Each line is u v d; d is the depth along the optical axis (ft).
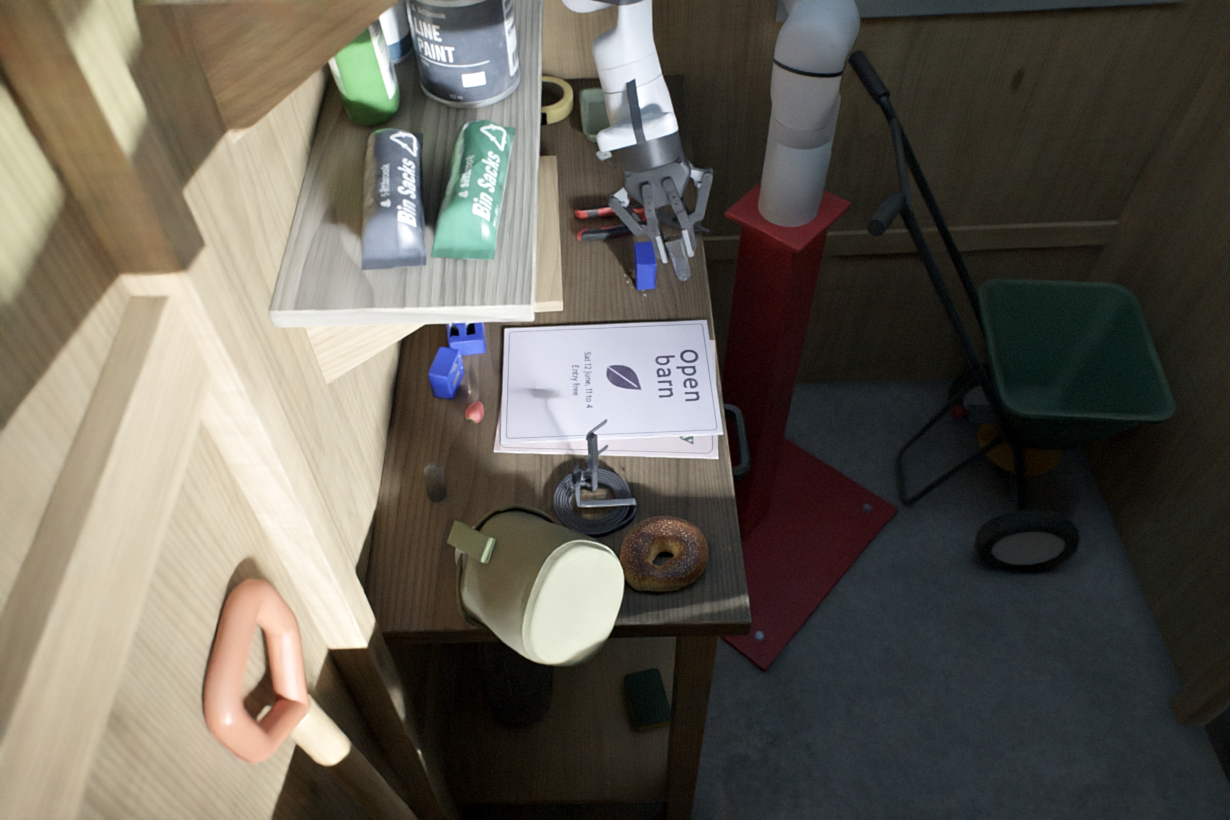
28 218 1.669
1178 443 6.408
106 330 1.911
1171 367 6.460
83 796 1.794
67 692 1.601
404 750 4.060
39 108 1.669
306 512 2.680
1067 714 6.365
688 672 4.142
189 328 2.087
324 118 3.377
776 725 6.365
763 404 5.902
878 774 6.160
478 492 4.040
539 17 3.742
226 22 2.328
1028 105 6.102
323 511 2.836
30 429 1.656
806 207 4.821
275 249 2.886
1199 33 5.751
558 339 4.550
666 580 3.679
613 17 5.604
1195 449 6.229
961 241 6.907
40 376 1.688
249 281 2.669
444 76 3.312
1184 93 6.031
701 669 4.119
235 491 2.528
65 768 1.592
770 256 5.061
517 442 4.183
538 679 5.262
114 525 1.759
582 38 5.701
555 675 5.874
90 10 1.639
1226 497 5.940
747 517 6.898
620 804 6.090
